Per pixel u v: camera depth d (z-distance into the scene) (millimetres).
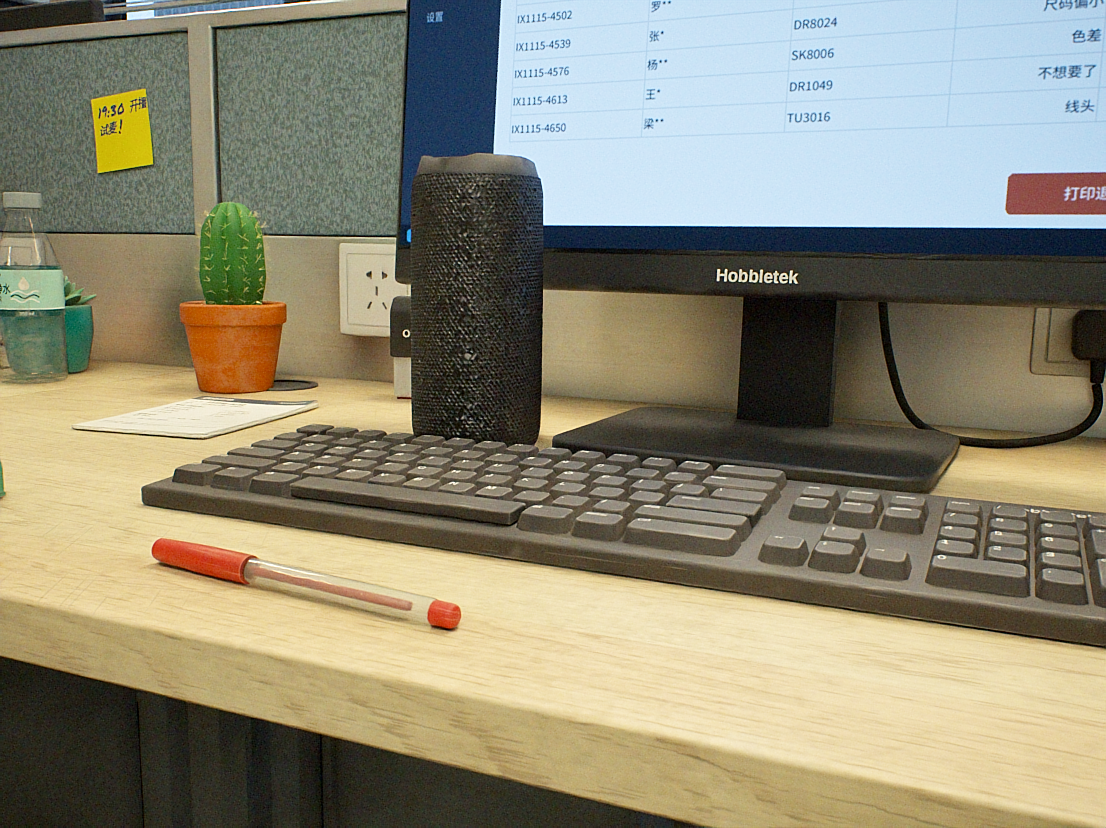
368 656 328
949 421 791
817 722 287
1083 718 292
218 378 889
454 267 581
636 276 672
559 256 696
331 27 968
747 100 633
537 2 693
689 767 277
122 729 1085
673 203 657
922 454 616
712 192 646
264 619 359
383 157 965
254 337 886
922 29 586
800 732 281
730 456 600
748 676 317
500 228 580
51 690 998
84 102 1103
